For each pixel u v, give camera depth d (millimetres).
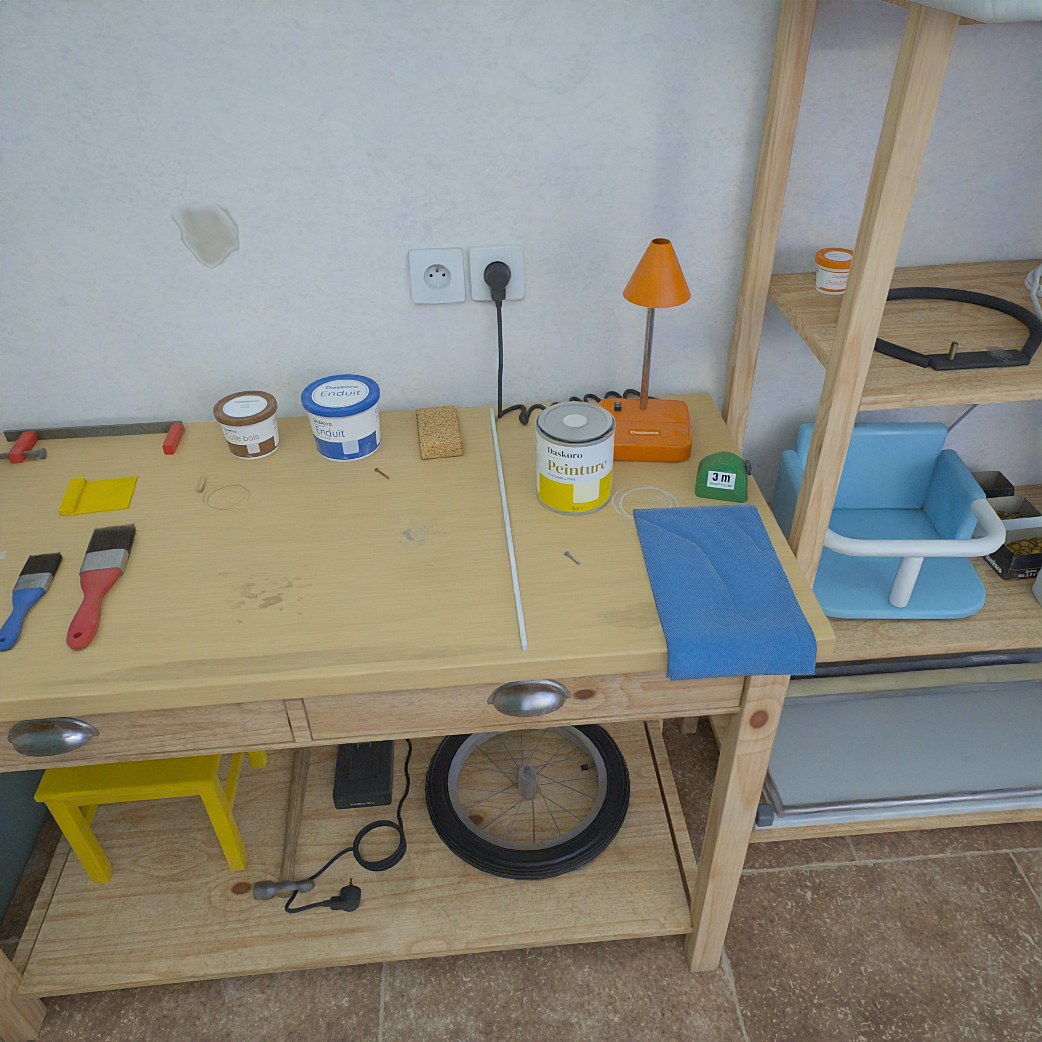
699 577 1063
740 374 1386
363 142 1174
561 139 1192
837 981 1517
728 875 1340
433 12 1089
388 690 976
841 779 1627
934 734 1707
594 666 980
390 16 1087
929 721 1728
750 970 1533
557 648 979
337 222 1235
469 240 1267
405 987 1520
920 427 1417
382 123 1161
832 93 1186
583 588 1059
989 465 1605
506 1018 1477
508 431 1354
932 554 1255
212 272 1265
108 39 1079
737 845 1290
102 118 1131
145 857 1597
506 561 1102
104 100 1119
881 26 1142
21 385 1349
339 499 1217
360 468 1278
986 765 1700
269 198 1208
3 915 1635
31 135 1137
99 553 1105
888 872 1675
